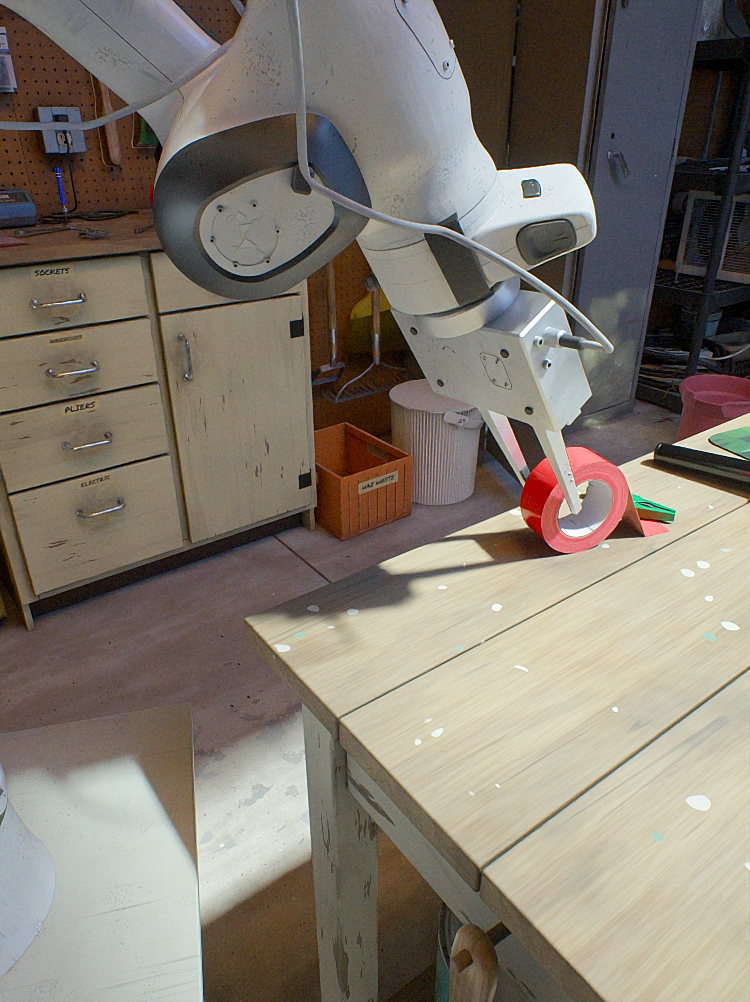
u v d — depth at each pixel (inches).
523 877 13.74
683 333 145.08
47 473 64.37
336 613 21.08
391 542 85.12
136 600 75.14
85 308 61.01
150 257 62.79
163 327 65.62
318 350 105.48
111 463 67.58
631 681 18.48
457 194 14.96
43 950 18.65
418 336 19.87
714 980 12.09
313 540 85.62
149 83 16.79
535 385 17.46
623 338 112.80
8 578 72.34
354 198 14.33
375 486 85.00
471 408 87.82
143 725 25.54
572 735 16.88
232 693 62.93
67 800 22.75
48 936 18.97
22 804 22.62
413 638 20.05
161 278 63.84
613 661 19.16
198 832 50.70
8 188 68.27
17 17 67.29
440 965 28.03
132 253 62.33
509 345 16.95
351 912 25.29
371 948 27.13
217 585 77.48
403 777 15.83
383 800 20.37
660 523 25.63
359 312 98.82
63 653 67.75
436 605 21.40
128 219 71.72
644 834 14.55
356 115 13.59
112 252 59.61
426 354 20.35
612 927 12.88
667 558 23.61
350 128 13.77
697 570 22.97
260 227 14.31
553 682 18.47
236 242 14.51
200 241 14.49
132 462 69.37
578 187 15.89
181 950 18.63
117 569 73.02
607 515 23.69
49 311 59.43
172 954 18.54
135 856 21.01
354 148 14.03
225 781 54.59
